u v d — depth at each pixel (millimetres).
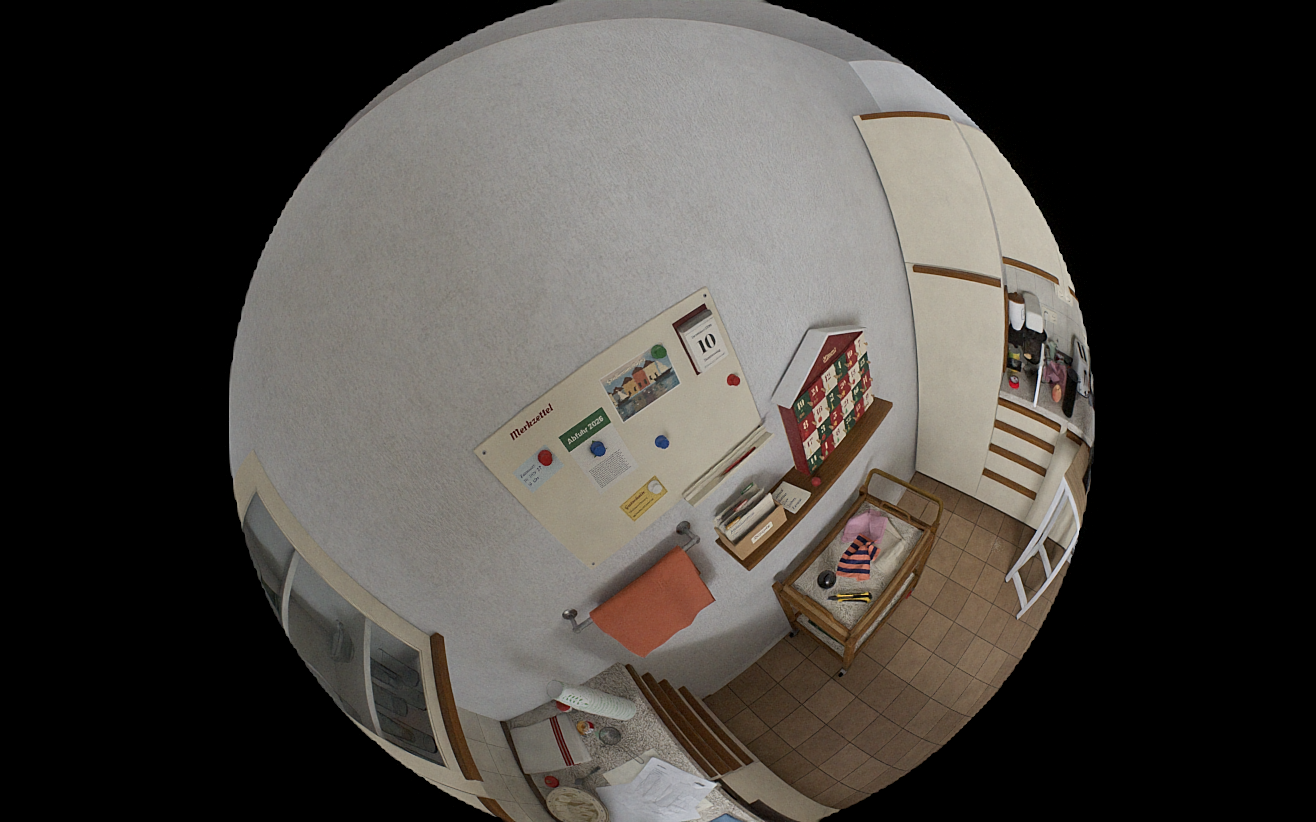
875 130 720
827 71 647
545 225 514
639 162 546
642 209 586
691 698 1138
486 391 554
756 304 783
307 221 235
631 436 709
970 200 596
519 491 623
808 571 1154
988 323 860
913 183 780
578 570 756
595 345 630
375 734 128
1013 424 929
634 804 436
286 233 195
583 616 807
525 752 644
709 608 1064
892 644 1142
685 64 477
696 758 588
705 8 292
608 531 750
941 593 1175
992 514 1256
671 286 667
